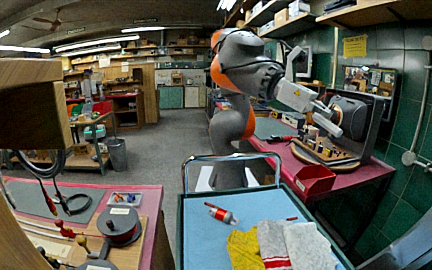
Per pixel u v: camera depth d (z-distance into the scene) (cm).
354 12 66.1
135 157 252.5
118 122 383.7
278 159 64.3
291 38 168.1
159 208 46.4
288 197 59.6
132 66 389.8
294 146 93.5
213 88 392.2
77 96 330.7
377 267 25.5
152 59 602.0
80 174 192.0
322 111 30.8
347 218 101.8
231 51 38.9
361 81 84.7
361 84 85.0
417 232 18.6
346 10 67.8
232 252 33.6
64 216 34.7
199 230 45.5
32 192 39.5
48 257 19.4
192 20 448.1
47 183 46.5
